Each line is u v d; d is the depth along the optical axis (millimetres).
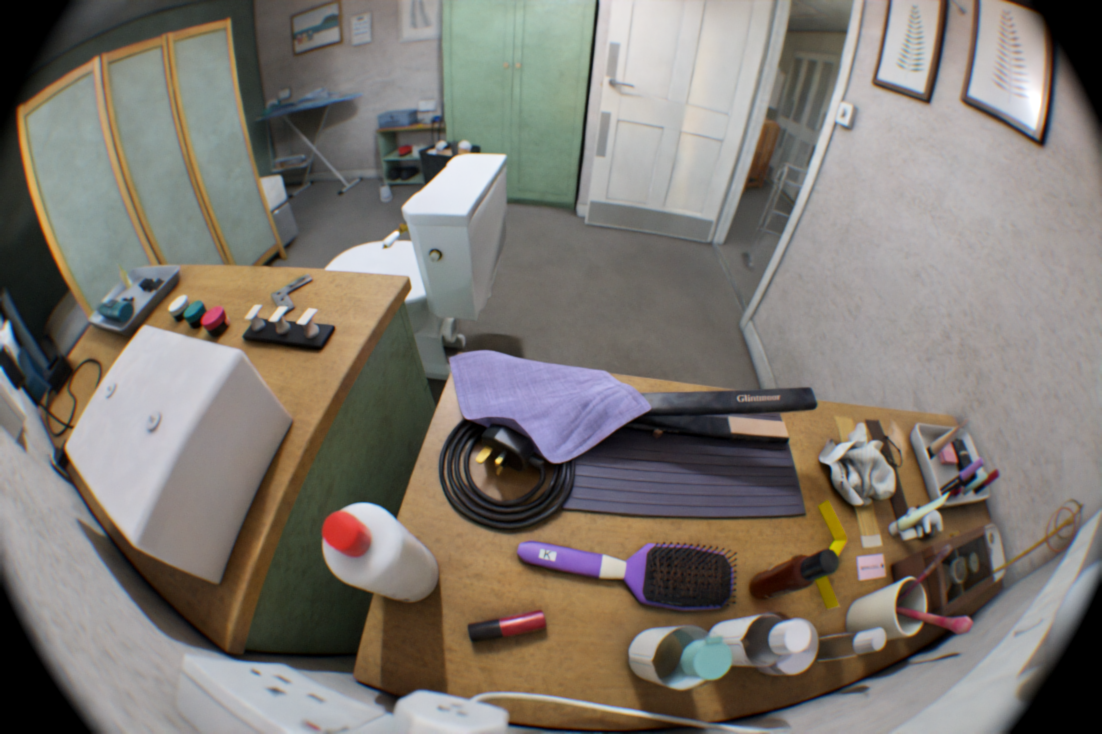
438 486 372
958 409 461
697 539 343
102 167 480
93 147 389
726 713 203
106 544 116
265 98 2337
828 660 221
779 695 206
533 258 2072
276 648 186
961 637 128
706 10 1284
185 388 168
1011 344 310
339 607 304
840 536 318
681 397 405
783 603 282
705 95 1675
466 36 1694
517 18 1591
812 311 1161
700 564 312
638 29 1449
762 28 1270
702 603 284
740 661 195
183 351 190
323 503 294
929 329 584
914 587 196
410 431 515
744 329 1727
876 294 806
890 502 353
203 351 192
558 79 1881
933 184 520
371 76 2306
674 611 288
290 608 220
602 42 1628
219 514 170
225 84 1031
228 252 1477
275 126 2588
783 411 371
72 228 415
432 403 605
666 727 202
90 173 426
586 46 1694
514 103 2022
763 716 192
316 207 2587
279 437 246
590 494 375
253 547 185
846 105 806
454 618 276
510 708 218
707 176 2056
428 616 273
